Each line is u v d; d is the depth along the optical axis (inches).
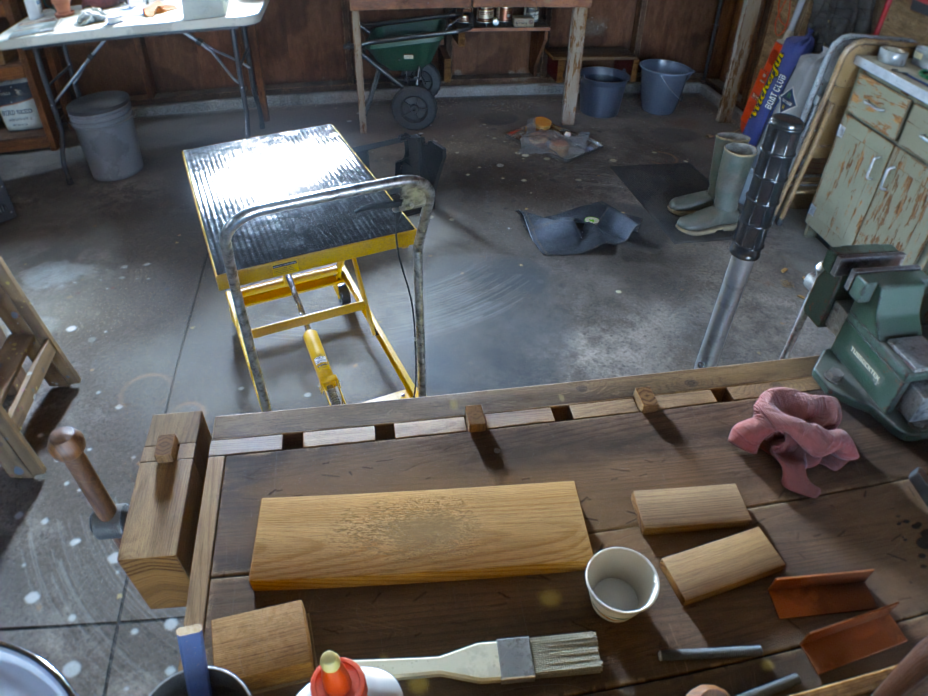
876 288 27.67
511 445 26.88
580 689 19.23
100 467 66.76
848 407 28.84
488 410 28.39
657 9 152.67
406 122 136.49
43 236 103.35
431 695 19.03
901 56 83.41
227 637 18.99
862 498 24.85
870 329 28.29
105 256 98.61
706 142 137.82
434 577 21.78
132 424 71.70
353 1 117.75
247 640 18.96
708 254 102.13
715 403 29.00
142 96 145.08
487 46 152.91
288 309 88.77
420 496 23.91
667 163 128.44
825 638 20.27
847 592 21.57
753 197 32.44
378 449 26.56
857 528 23.75
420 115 136.21
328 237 55.96
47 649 51.09
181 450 26.19
